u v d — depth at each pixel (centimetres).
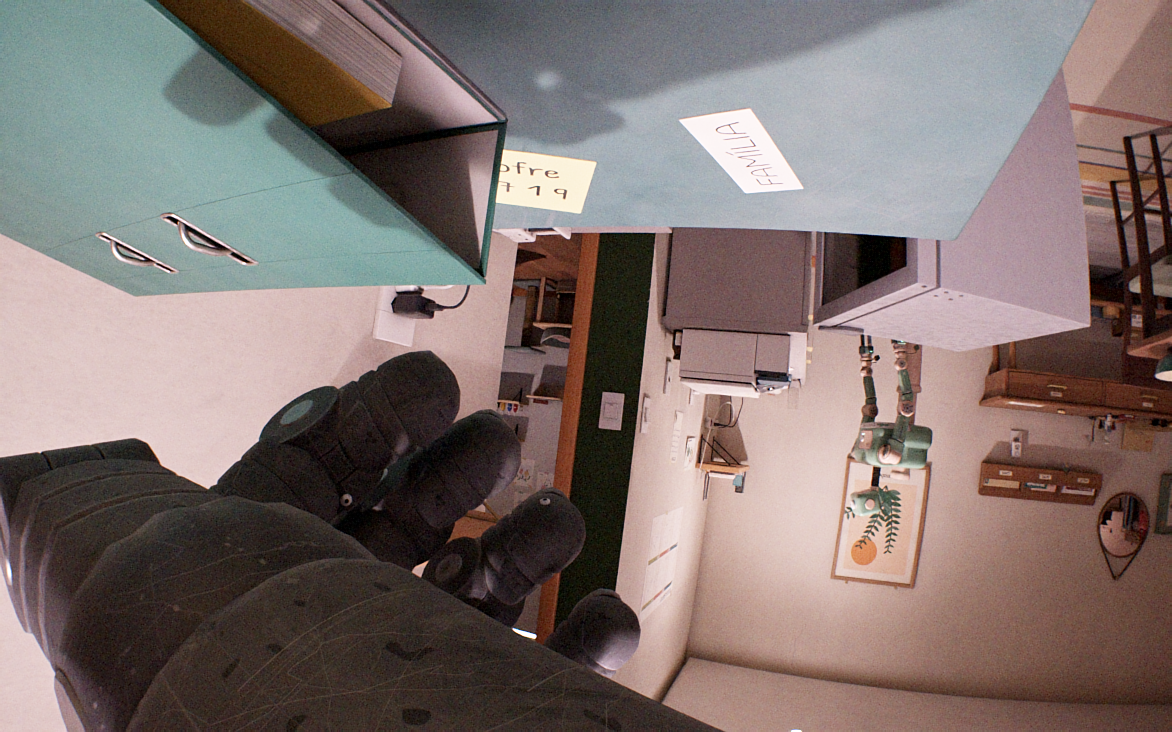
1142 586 240.2
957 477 296.0
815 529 325.8
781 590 329.7
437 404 12.0
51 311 36.1
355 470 11.9
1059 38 12.0
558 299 499.4
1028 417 281.4
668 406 227.2
